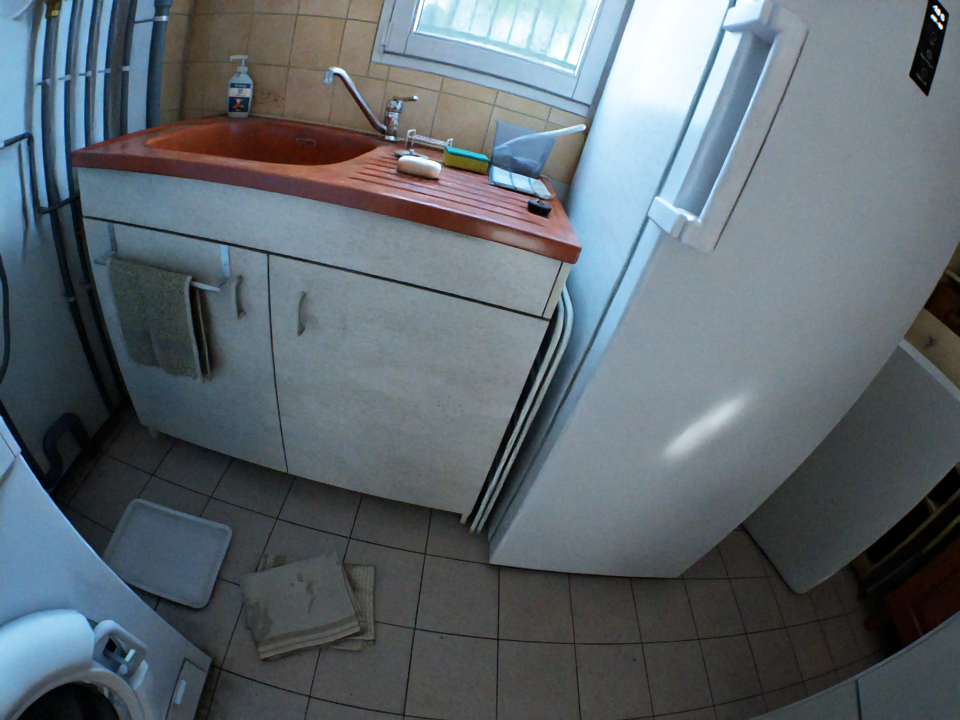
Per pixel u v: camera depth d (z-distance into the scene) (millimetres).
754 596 1078
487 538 1060
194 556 739
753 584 1118
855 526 935
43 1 246
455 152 812
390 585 873
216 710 504
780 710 578
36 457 594
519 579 982
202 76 838
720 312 528
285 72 869
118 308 590
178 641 449
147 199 527
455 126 984
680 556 953
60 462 647
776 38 283
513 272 626
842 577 1201
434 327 685
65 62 402
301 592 761
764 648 919
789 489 1163
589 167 876
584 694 760
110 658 278
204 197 537
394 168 701
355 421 821
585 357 660
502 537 885
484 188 749
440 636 806
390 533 987
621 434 669
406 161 663
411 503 992
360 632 742
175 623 604
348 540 932
